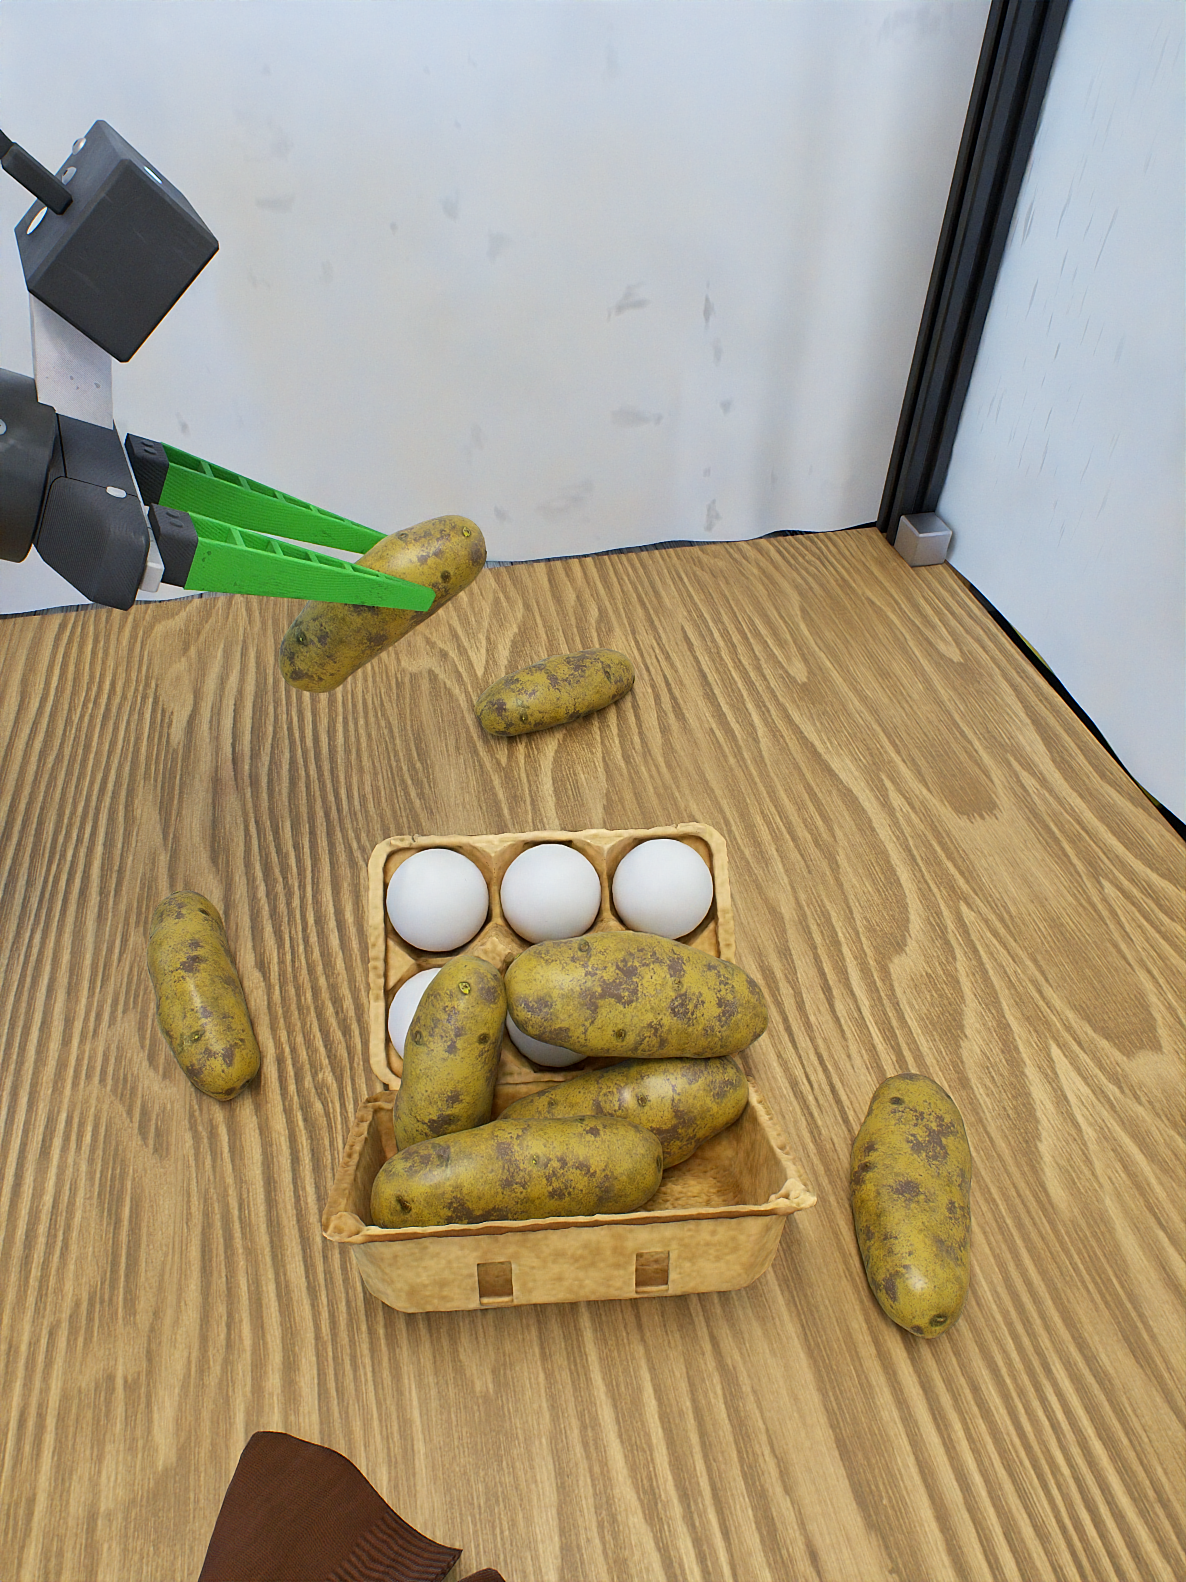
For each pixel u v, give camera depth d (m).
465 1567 0.335
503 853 0.453
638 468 0.741
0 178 0.547
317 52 0.541
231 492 0.406
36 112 0.532
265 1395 0.370
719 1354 0.382
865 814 0.582
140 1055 0.468
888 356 0.720
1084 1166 0.435
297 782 0.595
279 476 0.686
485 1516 0.345
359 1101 0.453
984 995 0.496
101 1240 0.409
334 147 0.570
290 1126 0.444
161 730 0.626
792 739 0.627
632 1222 0.331
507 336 0.655
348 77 0.551
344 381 0.658
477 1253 0.335
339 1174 0.365
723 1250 0.342
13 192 0.551
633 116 0.593
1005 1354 0.383
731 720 0.639
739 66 0.584
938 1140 0.407
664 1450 0.360
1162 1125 0.449
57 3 0.509
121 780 0.595
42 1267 0.401
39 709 0.639
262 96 0.552
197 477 0.398
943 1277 0.367
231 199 0.578
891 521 0.779
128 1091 0.455
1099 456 0.609
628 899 0.437
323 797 0.587
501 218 0.609
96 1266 0.402
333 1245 0.408
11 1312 0.389
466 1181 0.351
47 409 0.333
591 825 0.574
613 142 0.599
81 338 0.325
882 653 0.690
